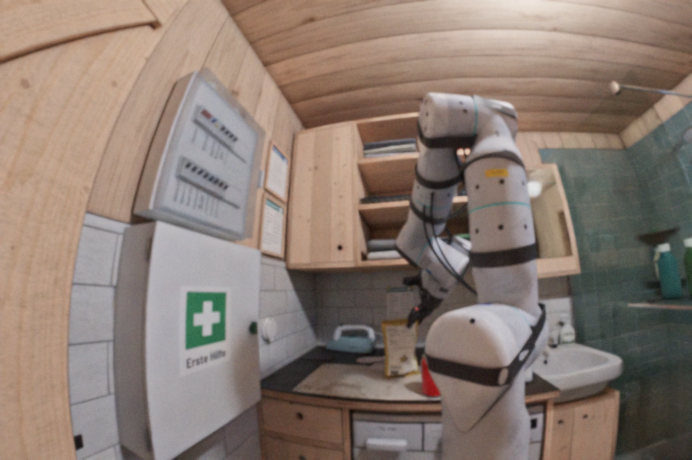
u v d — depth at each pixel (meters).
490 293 0.314
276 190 0.962
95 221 0.286
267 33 0.706
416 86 1.011
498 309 0.265
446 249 0.609
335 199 1.013
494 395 0.197
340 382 0.721
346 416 0.600
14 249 0.124
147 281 0.296
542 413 0.488
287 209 1.067
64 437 0.130
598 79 0.778
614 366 0.583
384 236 1.311
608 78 0.754
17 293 0.123
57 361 0.152
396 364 0.755
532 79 0.879
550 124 1.179
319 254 0.970
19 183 0.128
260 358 0.735
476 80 0.942
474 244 0.337
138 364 0.267
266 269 0.846
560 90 0.908
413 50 0.813
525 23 0.621
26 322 0.128
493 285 0.306
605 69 0.713
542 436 0.478
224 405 0.401
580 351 0.822
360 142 1.205
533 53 0.742
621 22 0.487
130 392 0.260
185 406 0.311
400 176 1.169
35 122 0.136
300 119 1.233
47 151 0.155
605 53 0.638
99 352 0.263
